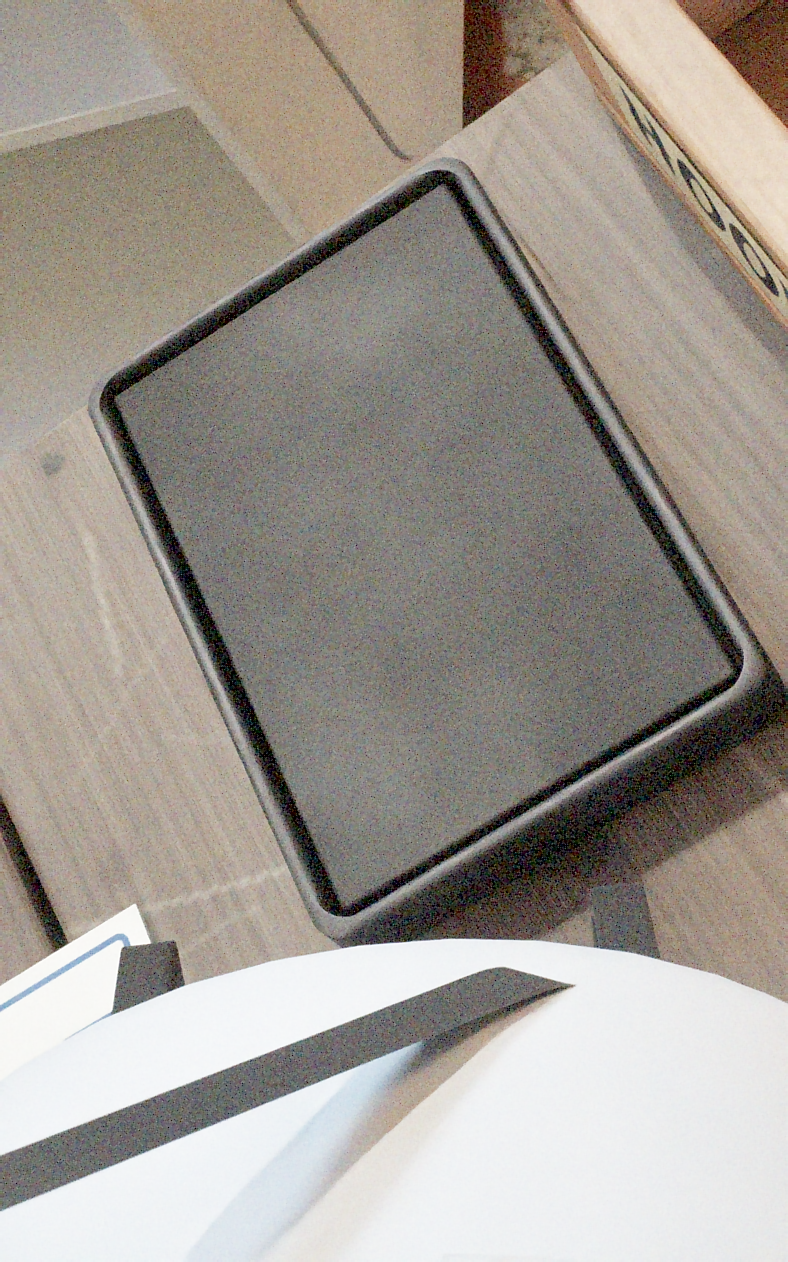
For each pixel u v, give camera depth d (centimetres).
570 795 34.8
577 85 41.9
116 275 135.7
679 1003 15.0
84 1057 15.2
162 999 15.7
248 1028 14.7
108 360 133.3
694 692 34.8
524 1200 12.9
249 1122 13.8
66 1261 13.3
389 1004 14.7
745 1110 14.0
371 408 39.2
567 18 37.5
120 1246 13.2
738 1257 12.7
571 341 38.0
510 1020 14.5
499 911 36.0
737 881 34.7
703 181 34.7
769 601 36.4
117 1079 14.7
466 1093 13.8
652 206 40.2
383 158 119.2
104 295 135.4
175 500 40.0
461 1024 14.1
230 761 39.0
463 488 37.8
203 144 137.1
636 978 15.2
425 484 38.2
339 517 38.6
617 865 35.6
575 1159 13.3
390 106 120.1
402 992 14.8
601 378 39.2
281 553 38.7
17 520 42.9
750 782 35.3
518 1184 13.0
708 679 34.8
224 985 15.5
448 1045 14.3
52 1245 13.5
